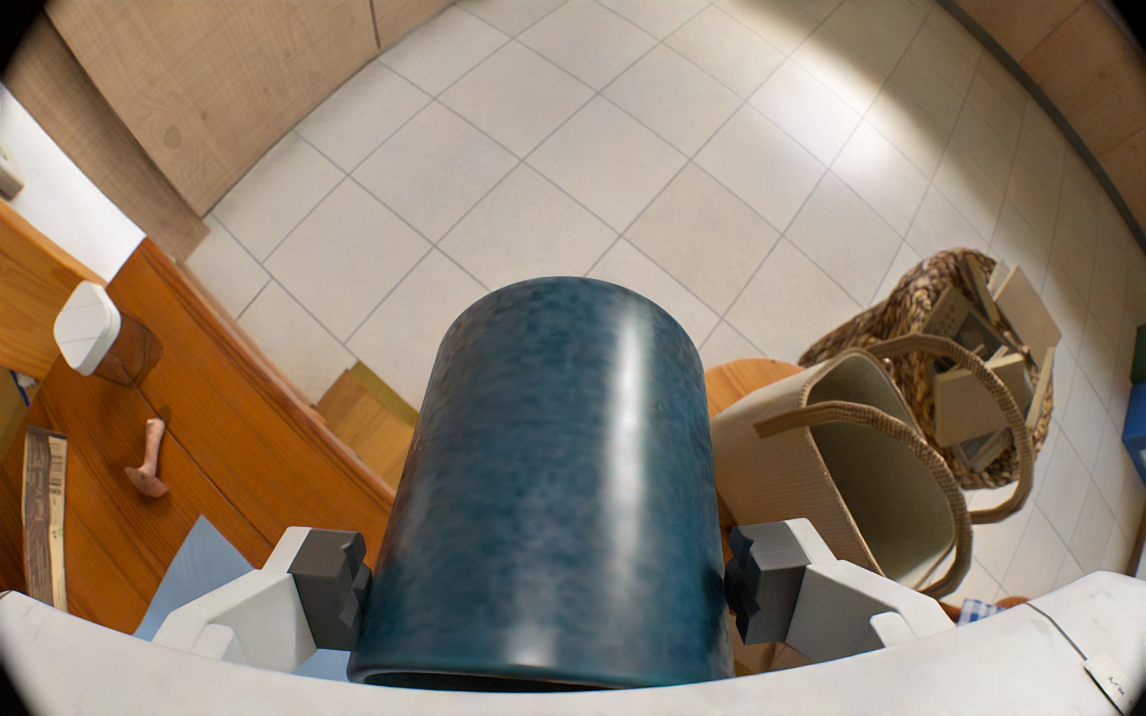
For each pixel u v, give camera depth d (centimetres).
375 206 131.5
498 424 11.3
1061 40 148.3
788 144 152.3
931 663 5.5
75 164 70.0
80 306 29.3
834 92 160.7
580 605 8.7
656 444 11.6
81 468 34.5
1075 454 149.1
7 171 24.3
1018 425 33.6
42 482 30.1
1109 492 149.6
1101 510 147.3
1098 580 6.0
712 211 143.4
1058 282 163.3
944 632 6.1
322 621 9.1
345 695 5.4
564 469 10.5
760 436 49.9
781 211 146.7
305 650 8.9
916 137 163.1
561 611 8.5
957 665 5.3
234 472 37.1
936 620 7.2
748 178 147.3
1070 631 5.2
